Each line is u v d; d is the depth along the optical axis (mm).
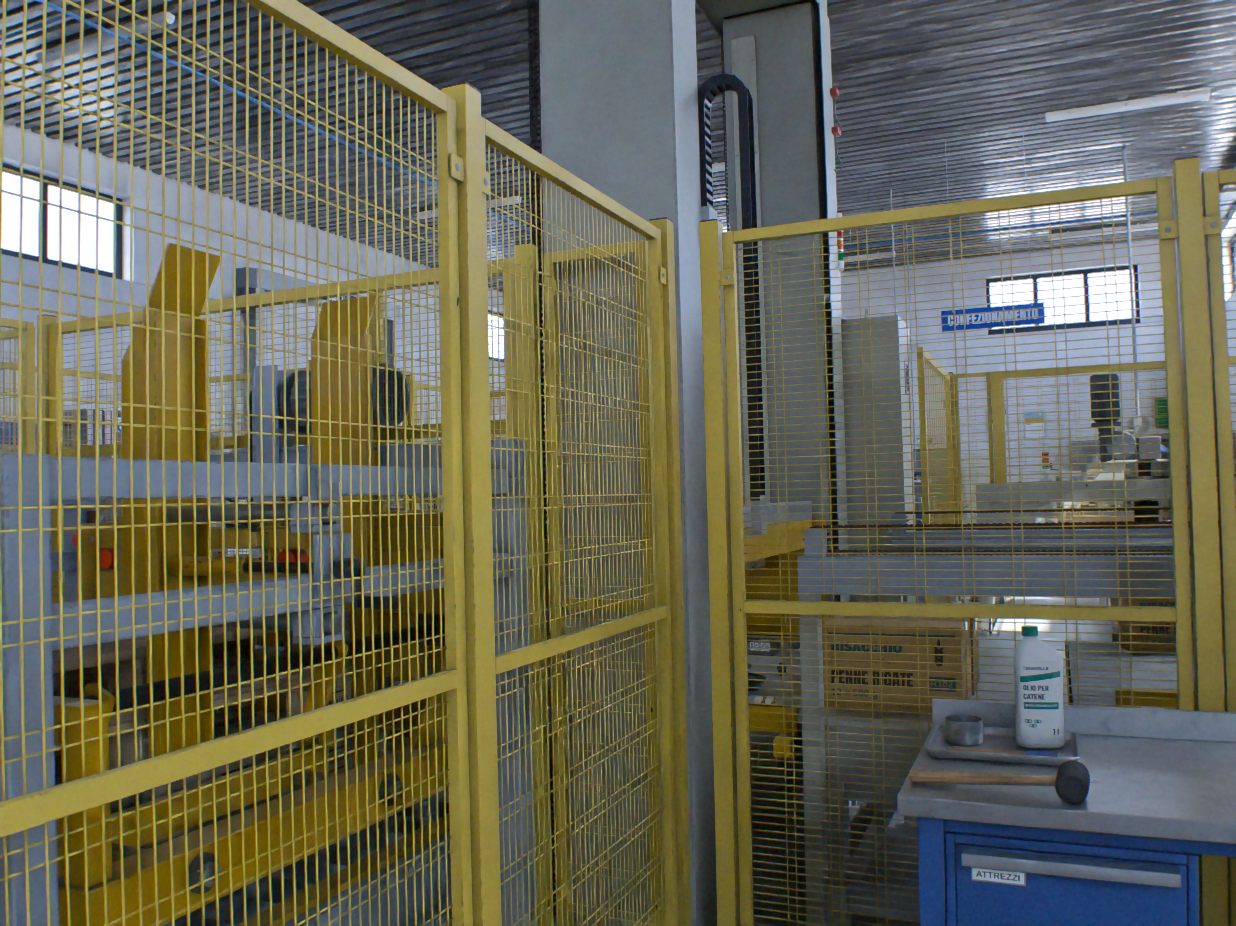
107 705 1539
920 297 17521
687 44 2830
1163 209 2167
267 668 2071
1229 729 2017
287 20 1315
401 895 2494
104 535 3144
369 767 2172
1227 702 2097
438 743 2378
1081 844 1670
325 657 2237
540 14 2889
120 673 2028
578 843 2688
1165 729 2066
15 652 1304
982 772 1773
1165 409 15884
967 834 1743
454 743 1621
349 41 1421
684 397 2695
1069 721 2142
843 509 4425
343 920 2290
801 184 4414
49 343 3580
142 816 1870
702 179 2898
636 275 2649
